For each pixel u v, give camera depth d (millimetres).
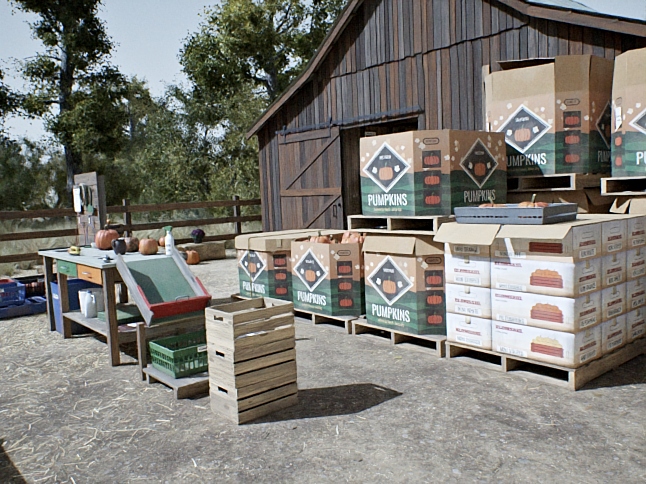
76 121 31663
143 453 3030
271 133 12183
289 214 11821
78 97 32795
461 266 4248
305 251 5696
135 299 4311
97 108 32743
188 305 4332
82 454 3052
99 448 3116
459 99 8455
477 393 3681
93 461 2965
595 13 6620
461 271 4252
